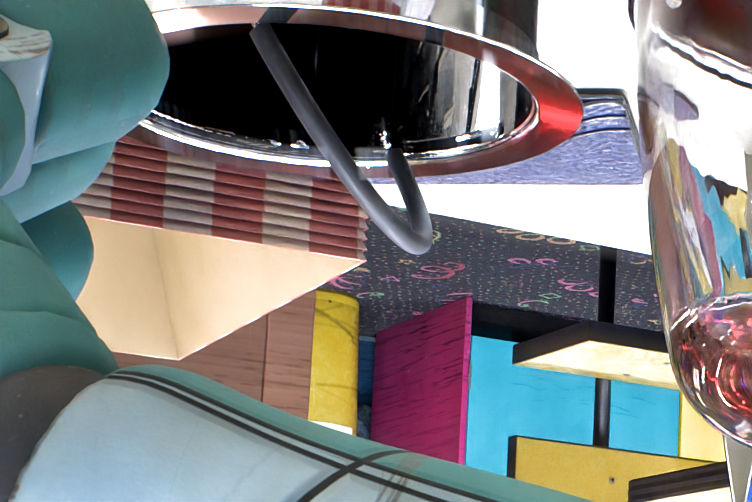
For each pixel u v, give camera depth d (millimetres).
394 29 299
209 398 146
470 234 4597
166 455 141
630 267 4842
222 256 473
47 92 200
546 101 329
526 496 144
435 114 365
